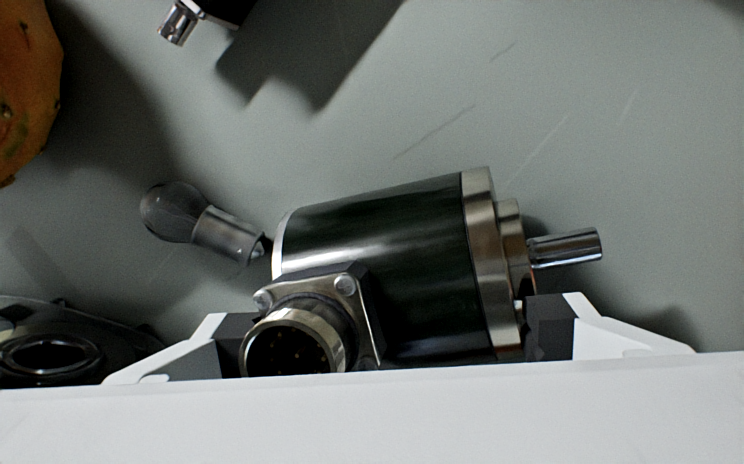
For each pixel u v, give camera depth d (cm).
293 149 20.0
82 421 8.6
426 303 14.1
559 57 17.7
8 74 17.4
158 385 9.6
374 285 14.4
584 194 18.4
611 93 17.6
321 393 8.9
